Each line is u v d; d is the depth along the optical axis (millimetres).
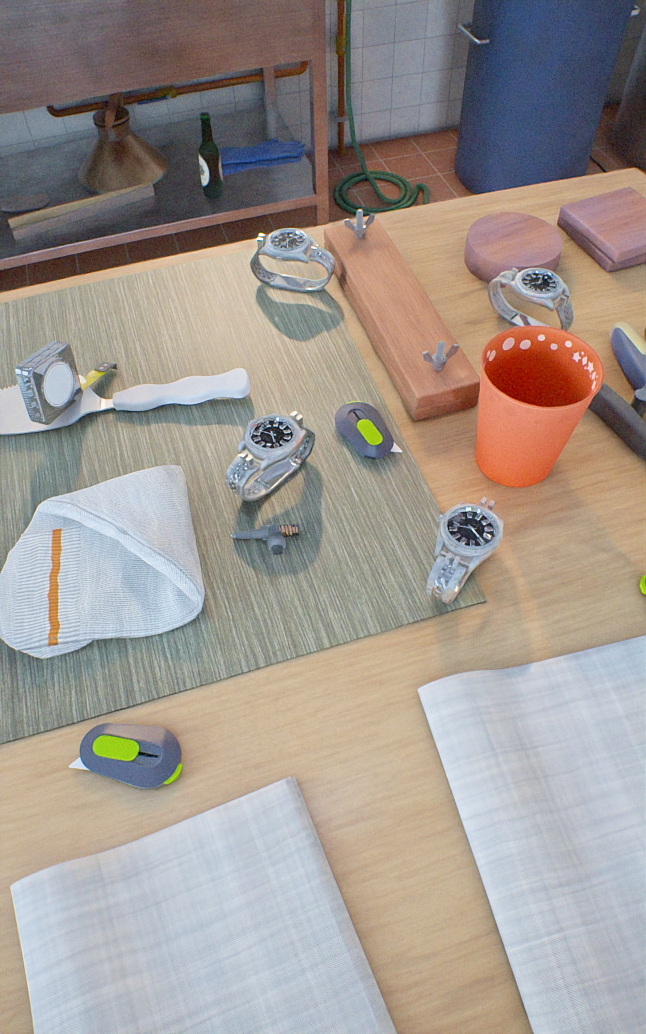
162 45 1545
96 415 585
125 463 555
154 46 1541
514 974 348
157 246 2187
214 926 367
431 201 2289
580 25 1827
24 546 492
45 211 1924
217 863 385
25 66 1498
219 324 646
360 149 2490
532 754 411
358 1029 339
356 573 492
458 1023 344
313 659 458
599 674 441
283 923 367
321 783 414
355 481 539
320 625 470
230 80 2163
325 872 381
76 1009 336
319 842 391
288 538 510
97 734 423
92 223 1918
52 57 1500
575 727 423
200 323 647
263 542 509
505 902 364
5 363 624
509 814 386
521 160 2132
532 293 590
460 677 431
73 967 346
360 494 531
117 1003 341
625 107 2347
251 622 472
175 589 470
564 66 1903
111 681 451
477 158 2208
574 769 409
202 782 416
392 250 659
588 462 546
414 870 386
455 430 568
